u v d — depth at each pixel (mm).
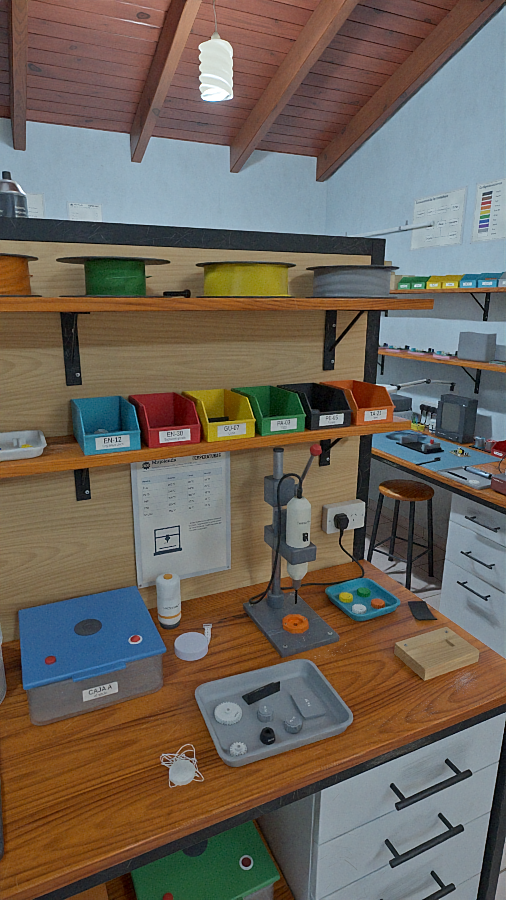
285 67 3021
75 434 1047
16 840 718
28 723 916
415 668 1041
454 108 2997
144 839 720
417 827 1009
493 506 2185
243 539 1325
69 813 756
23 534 1099
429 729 916
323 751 861
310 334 1260
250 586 1355
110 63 2898
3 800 775
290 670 1029
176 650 1086
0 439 1005
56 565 1144
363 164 3765
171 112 3365
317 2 2667
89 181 3501
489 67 2766
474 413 2958
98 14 2580
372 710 947
